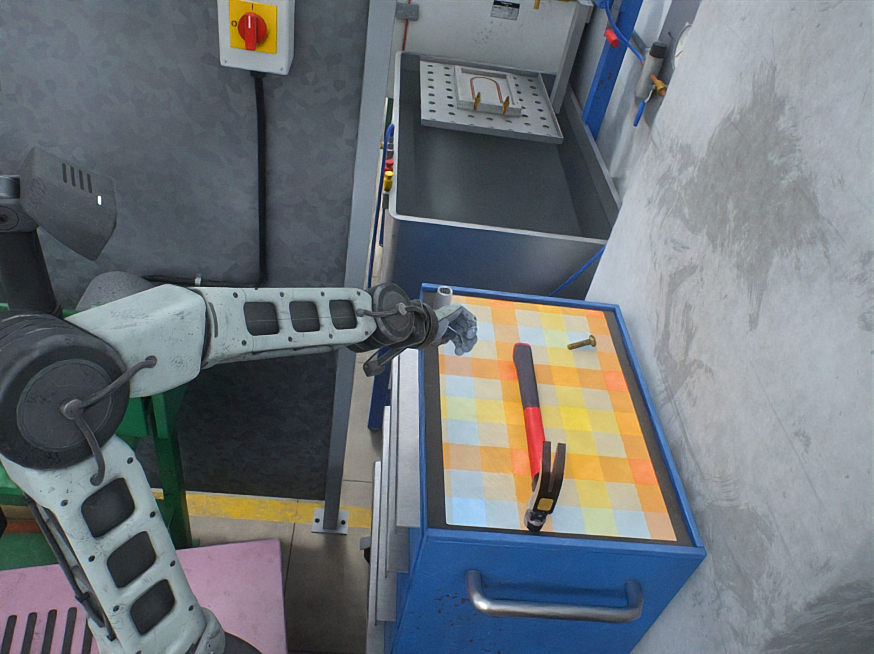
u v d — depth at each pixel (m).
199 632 0.710
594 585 1.000
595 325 1.305
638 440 1.100
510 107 2.111
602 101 2.186
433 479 0.984
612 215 1.887
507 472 1.012
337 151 1.166
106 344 0.556
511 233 1.680
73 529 0.573
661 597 1.027
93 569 0.597
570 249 1.731
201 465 1.731
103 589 0.609
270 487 1.797
